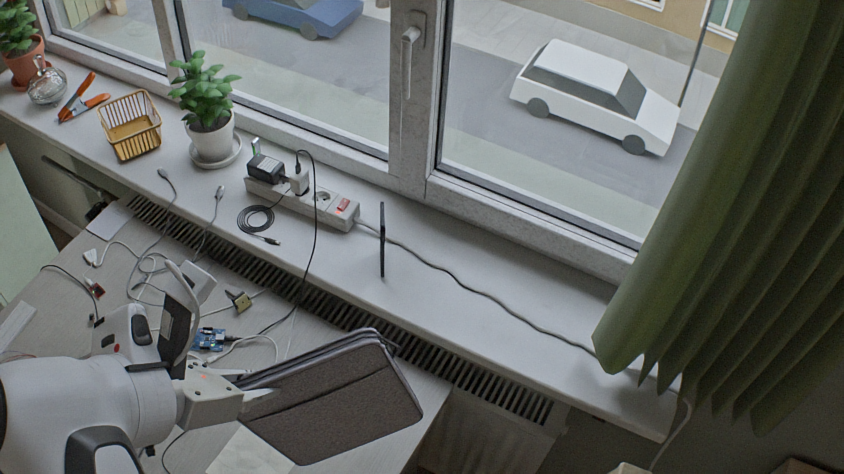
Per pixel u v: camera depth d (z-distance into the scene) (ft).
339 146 4.736
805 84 1.832
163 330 1.850
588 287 4.064
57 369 1.491
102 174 6.191
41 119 5.288
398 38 3.711
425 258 4.207
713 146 2.276
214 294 4.388
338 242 4.330
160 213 5.423
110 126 5.189
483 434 4.534
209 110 4.587
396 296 4.032
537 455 4.300
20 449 1.303
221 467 3.523
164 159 4.895
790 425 3.370
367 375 2.460
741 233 2.611
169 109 5.327
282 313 4.290
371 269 4.177
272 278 4.963
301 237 4.359
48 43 5.978
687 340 3.100
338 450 2.905
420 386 3.920
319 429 2.660
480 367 4.435
